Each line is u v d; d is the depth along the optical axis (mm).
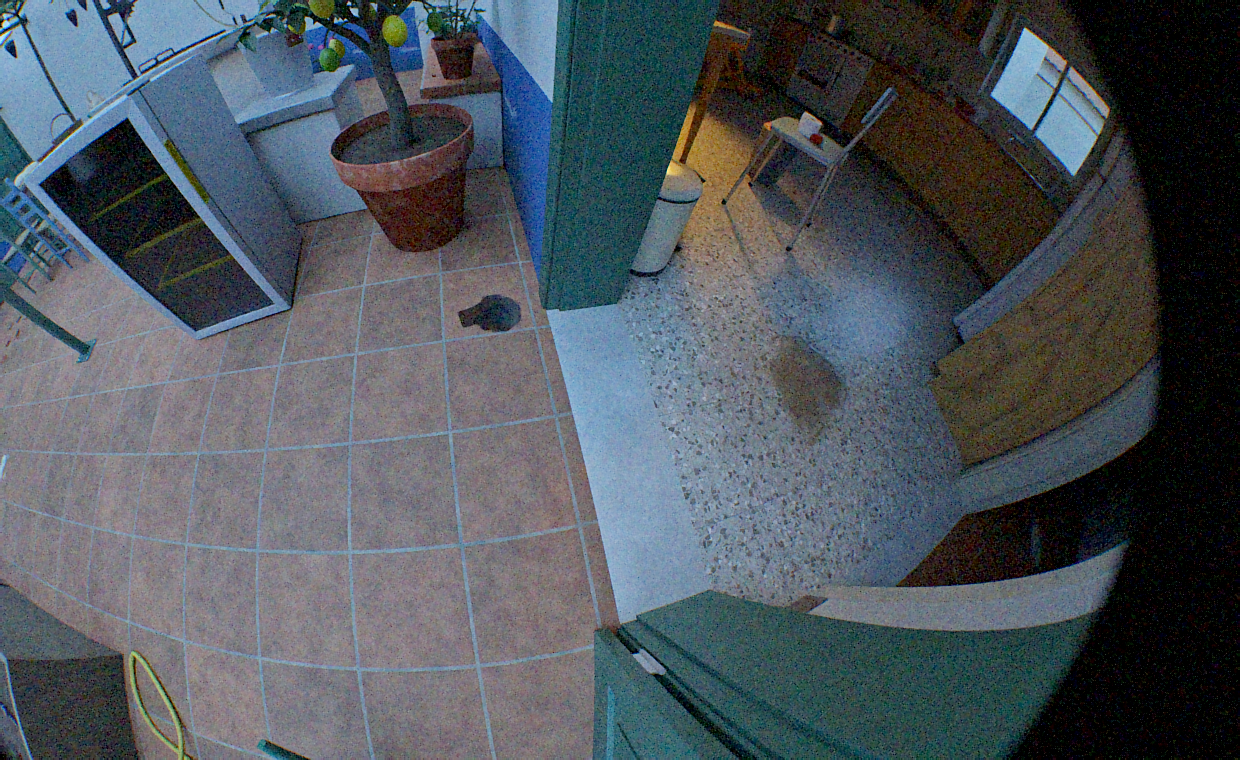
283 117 952
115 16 1199
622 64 448
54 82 1244
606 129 556
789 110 2436
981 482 513
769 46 2572
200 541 680
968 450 641
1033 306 373
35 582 434
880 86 1578
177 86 532
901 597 332
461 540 729
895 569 547
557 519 752
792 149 1304
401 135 929
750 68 2894
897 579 528
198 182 645
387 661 568
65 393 915
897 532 605
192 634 532
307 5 534
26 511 579
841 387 889
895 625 278
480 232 1297
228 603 600
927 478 668
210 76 672
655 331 1032
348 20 637
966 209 1195
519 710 510
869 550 600
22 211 1197
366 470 820
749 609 445
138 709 342
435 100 1226
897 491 672
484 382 954
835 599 488
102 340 1080
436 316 1082
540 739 468
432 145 974
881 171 1912
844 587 508
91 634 427
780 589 601
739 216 1370
